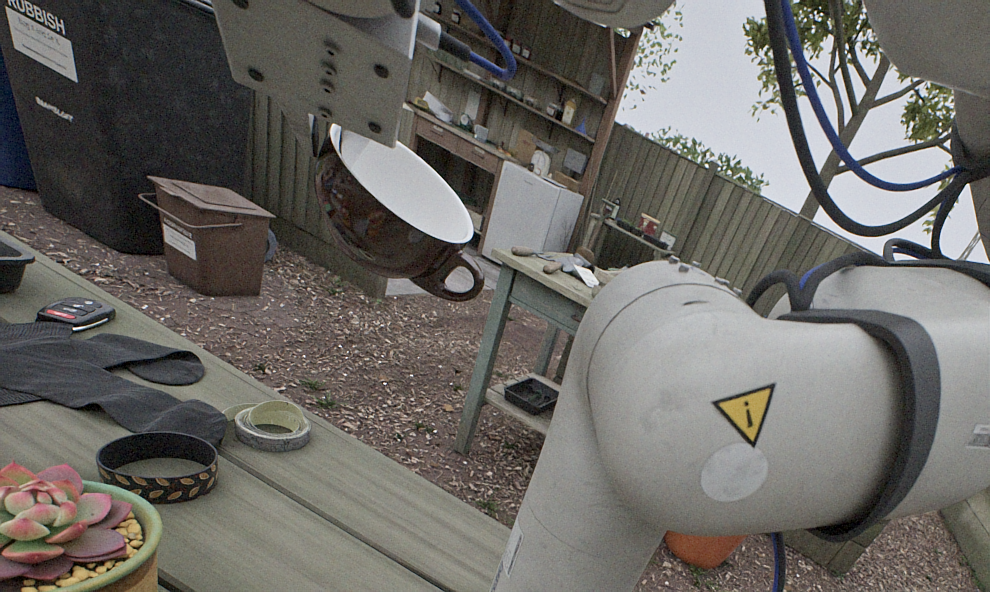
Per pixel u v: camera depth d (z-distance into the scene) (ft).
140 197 6.608
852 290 0.802
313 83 0.838
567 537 0.956
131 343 1.624
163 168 7.034
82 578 0.799
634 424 0.587
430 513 1.625
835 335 0.584
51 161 6.800
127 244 7.157
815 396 0.585
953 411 0.625
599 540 0.949
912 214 0.956
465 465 6.571
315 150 1.150
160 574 1.116
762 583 7.267
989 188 1.091
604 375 0.678
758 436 0.589
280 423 1.659
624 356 0.641
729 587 6.845
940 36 0.641
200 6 6.442
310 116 1.039
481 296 12.575
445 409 7.505
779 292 15.552
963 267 0.896
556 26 14.251
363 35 0.731
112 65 6.056
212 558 1.189
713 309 0.640
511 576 1.073
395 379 7.543
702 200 15.140
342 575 1.299
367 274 9.628
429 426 6.962
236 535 1.264
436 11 14.478
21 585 0.763
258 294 7.846
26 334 1.488
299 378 6.604
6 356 1.370
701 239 15.633
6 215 6.757
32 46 6.112
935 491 0.707
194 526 1.236
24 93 6.451
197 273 7.035
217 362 1.793
